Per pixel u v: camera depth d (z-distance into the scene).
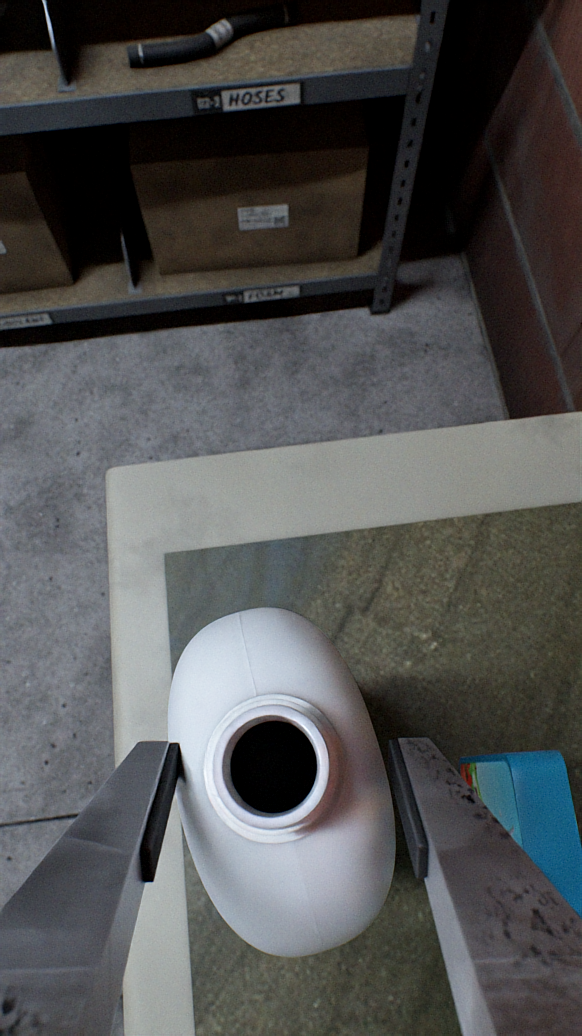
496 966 0.088
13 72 0.948
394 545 0.334
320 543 0.334
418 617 0.321
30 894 0.101
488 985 0.086
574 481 0.347
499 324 1.337
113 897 0.101
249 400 1.381
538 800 0.220
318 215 1.234
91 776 1.127
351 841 0.134
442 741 0.301
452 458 0.352
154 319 1.455
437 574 0.328
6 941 0.093
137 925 0.278
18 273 1.280
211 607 0.323
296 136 1.118
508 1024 0.080
